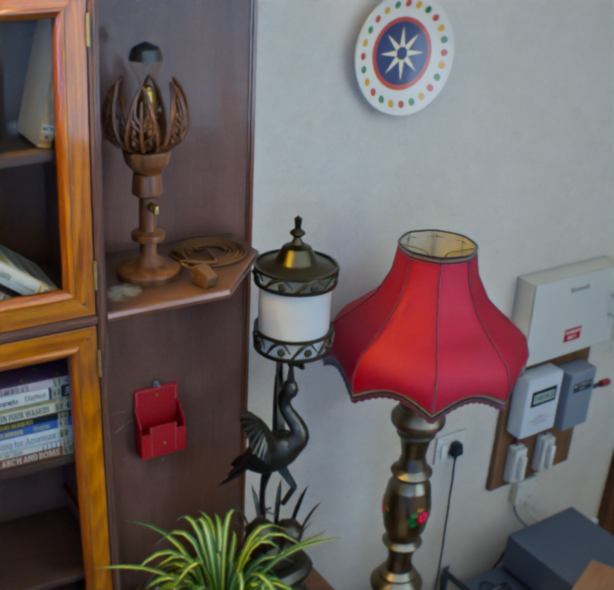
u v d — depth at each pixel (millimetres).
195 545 1780
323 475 2359
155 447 2000
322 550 2465
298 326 1771
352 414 2329
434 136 2138
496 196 2308
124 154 1625
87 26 1372
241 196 1927
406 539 2158
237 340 2055
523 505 2872
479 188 2268
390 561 2222
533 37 2183
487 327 1879
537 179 2362
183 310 1957
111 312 1577
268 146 1927
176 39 1730
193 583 1774
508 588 2632
